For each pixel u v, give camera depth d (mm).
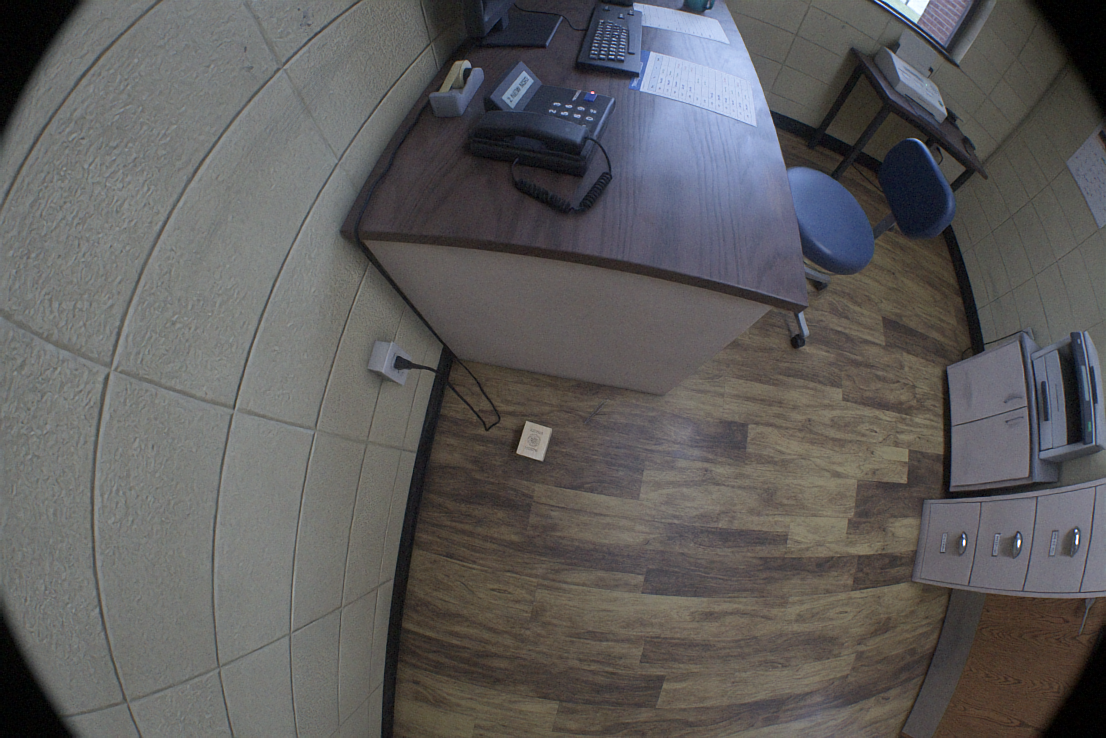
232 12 150
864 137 1057
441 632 1008
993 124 668
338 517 656
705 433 1180
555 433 1184
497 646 999
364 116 485
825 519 1088
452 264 613
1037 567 319
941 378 1222
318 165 427
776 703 891
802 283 494
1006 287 956
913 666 837
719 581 1049
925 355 1253
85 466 134
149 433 227
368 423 757
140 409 215
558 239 508
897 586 982
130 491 193
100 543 135
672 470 1150
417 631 1006
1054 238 503
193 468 295
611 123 577
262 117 287
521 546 1091
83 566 101
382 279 712
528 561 1079
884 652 896
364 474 760
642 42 677
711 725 886
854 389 1213
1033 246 687
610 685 957
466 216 520
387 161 560
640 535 1098
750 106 611
